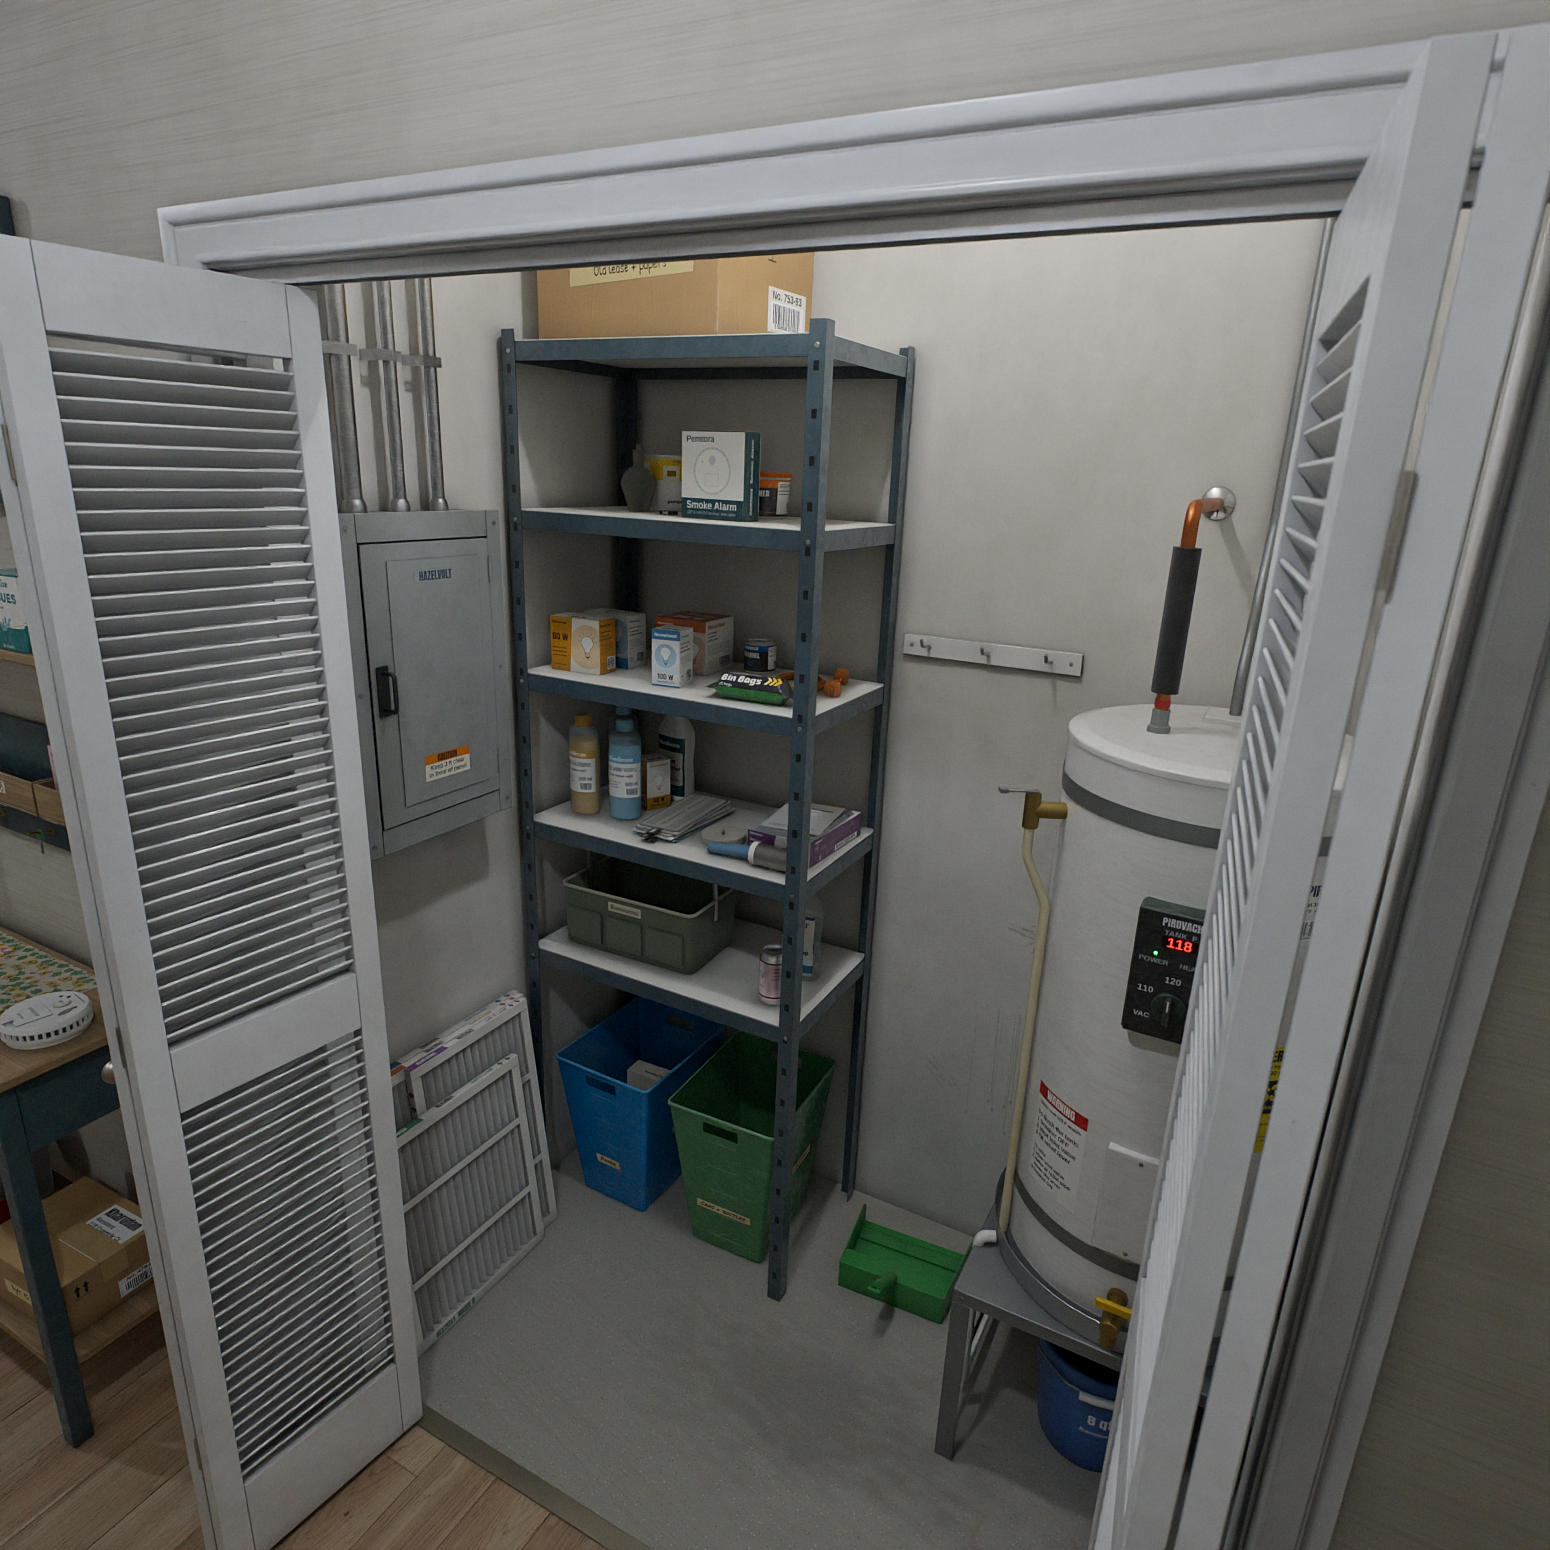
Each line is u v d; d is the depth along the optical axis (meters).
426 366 1.756
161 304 1.166
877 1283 2.097
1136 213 0.814
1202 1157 0.640
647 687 2.022
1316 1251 0.941
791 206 0.921
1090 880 1.546
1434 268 0.472
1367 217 0.573
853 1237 2.361
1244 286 1.678
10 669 1.852
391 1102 1.692
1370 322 0.490
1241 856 0.781
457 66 1.066
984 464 1.958
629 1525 1.745
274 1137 1.521
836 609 2.190
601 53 0.983
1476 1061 0.835
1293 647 0.743
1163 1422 0.701
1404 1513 0.964
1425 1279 0.899
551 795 2.336
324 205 1.186
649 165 0.973
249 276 1.320
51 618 1.139
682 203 0.975
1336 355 0.671
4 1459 1.813
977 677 2.075
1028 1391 2.032
